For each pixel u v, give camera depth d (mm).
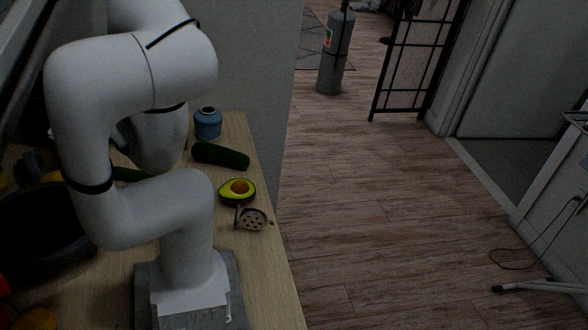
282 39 1174
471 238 2321
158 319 640
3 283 623
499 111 2996
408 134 3060
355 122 3087
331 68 3204
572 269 2095
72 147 412
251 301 782
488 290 2058
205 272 672
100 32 1044
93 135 408
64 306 725
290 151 2708
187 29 445
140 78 406
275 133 1380
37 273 732
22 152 1007
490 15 2528
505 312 1972
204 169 1049
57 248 767
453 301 1980
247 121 1323
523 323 1938
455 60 2853
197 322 674
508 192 2680
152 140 575
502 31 2601
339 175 2588
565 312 2019
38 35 560
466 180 2726
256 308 772
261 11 1108
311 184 2487
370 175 2629
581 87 2986
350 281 1987
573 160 2051
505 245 2315
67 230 805
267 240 900
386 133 3030
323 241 2157
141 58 406
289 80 1264
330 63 3182
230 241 885
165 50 420
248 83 1237
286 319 764
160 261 711
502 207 2564
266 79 1243
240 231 909
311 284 1945
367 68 3832
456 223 2398
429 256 2177
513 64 2752
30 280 754
